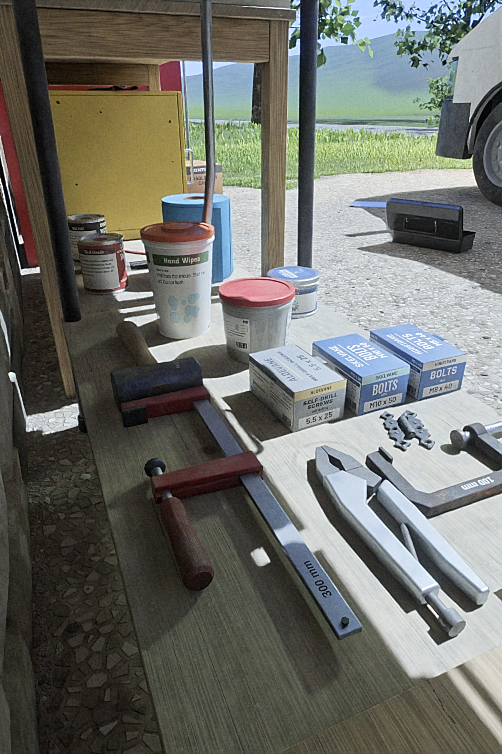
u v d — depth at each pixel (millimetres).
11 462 683
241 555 442
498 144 3322
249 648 365
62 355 1115
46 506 848
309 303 940
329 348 689
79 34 884
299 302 930
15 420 888
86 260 1142
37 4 837
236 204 3564
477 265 2123
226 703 332
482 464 551
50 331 1527
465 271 2047
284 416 619
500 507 492
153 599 403
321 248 2409
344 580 417
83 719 550
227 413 649
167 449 581
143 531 468
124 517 485
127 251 1521
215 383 721
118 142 1536
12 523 656
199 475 503
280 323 753
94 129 1497
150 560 438
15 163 1984
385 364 644
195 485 501
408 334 729
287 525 453
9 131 1933
